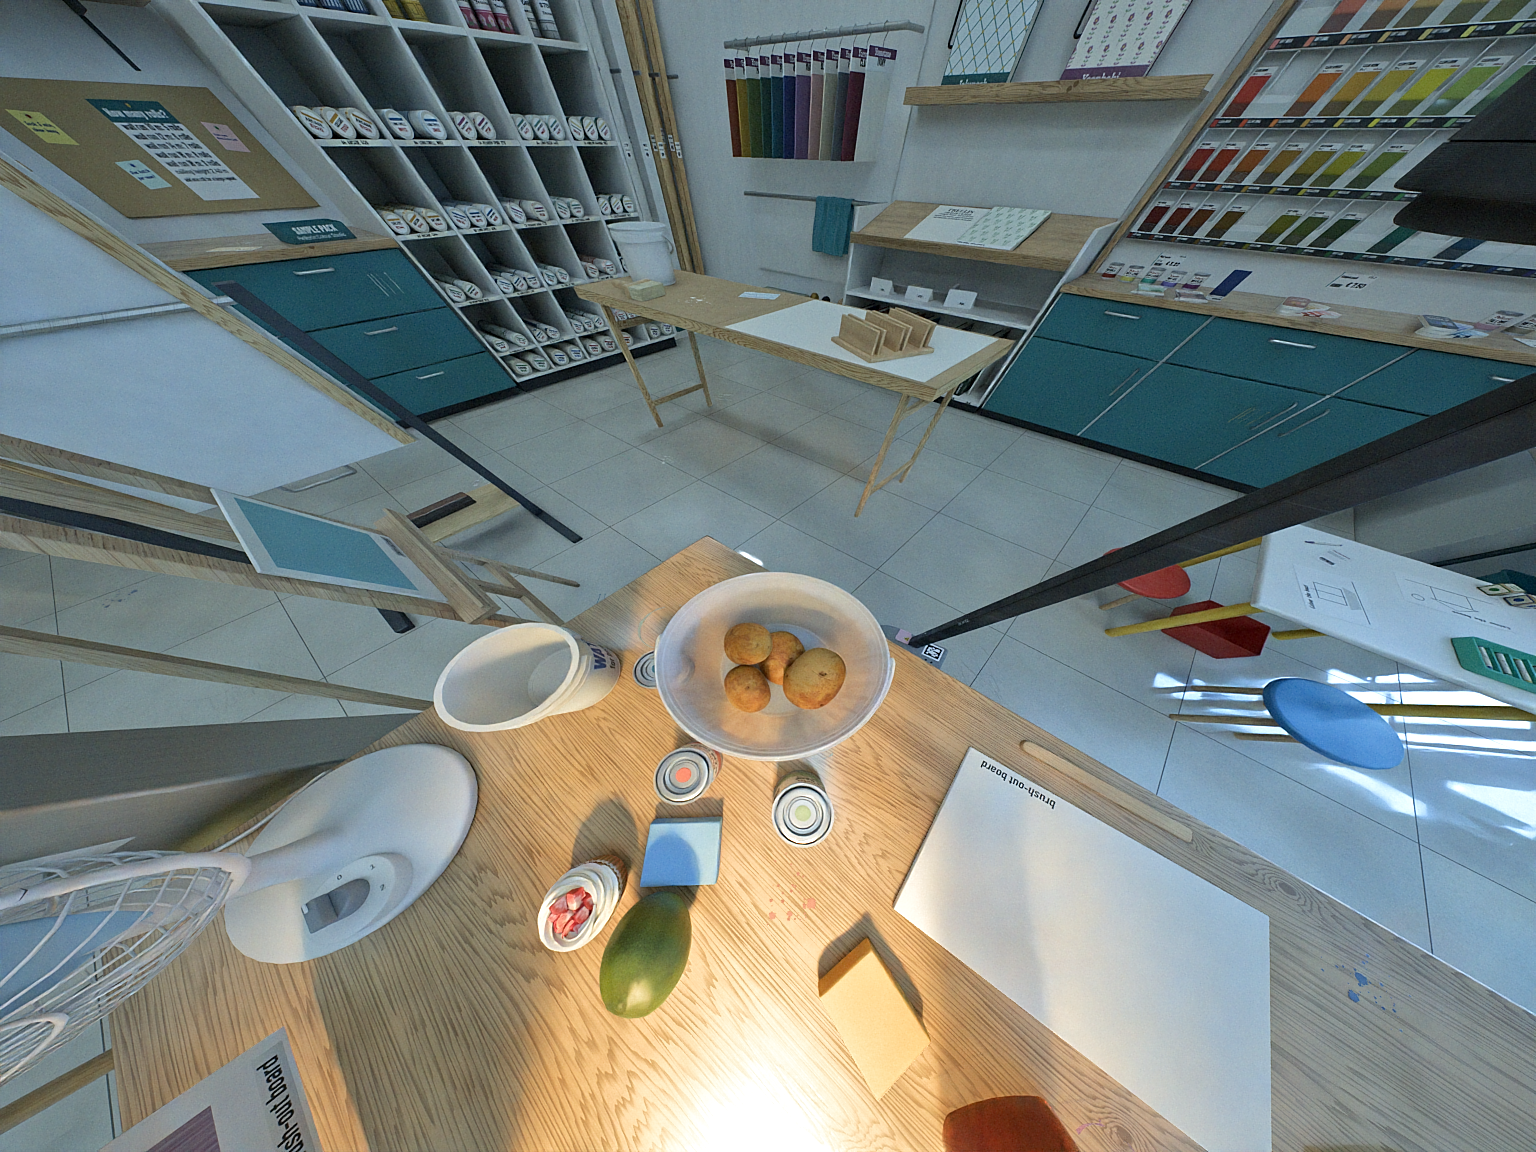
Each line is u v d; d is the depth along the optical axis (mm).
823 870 316
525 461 1828
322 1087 242
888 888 308
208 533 408
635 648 451
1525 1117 238
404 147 1614
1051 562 1421
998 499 1668
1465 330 1093
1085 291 1423
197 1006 264
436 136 1417
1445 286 1155
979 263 1794
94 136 1199
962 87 1324
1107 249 1482
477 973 275
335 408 921
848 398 2302
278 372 811
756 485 1719
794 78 1548
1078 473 1804
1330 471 237
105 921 146
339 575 463
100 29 1112
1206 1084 243
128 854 169
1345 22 938
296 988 270
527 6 1376
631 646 452
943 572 1384
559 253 2034
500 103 1464
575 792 351
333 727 419
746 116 1739
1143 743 996
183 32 1149
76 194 1243
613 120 1715
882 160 1696
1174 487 1737
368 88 1464
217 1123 207
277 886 285
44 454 359
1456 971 280
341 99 1320
